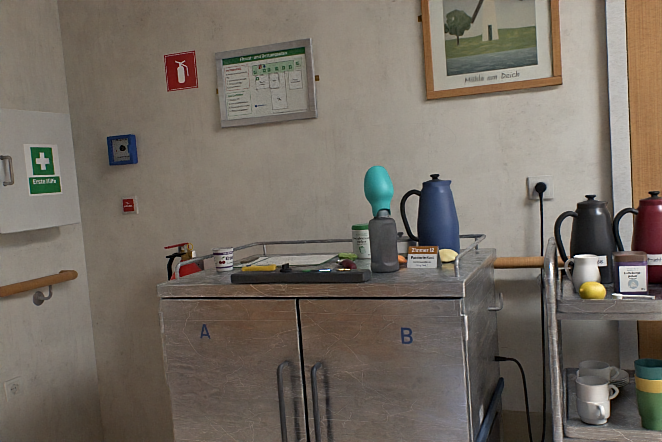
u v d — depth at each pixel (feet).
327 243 8.312
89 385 9.690
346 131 8.074
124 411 9.733
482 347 6.099
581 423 5.630
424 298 5.345
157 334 9.386
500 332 7.649
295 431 5.879
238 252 8.784
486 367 6.272
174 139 8.963
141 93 9.077
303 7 8.113
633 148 6.899
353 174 8.097
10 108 8.563
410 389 5.443
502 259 7.287
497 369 6.977
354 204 8.132
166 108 8.958
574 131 7.149
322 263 6.793
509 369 7.655
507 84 7.291
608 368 5.973
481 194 7.569
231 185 8.720
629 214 6.942
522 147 7.357
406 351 5.423
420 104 7.716
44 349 8.920
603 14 6.938
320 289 5.644
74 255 9.512
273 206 8.531
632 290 5.639
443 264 6.156
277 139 8.416
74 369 9.422
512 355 7.627
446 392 5.333
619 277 5.668
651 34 6.738
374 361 5.535
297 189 8.386
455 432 5.340
